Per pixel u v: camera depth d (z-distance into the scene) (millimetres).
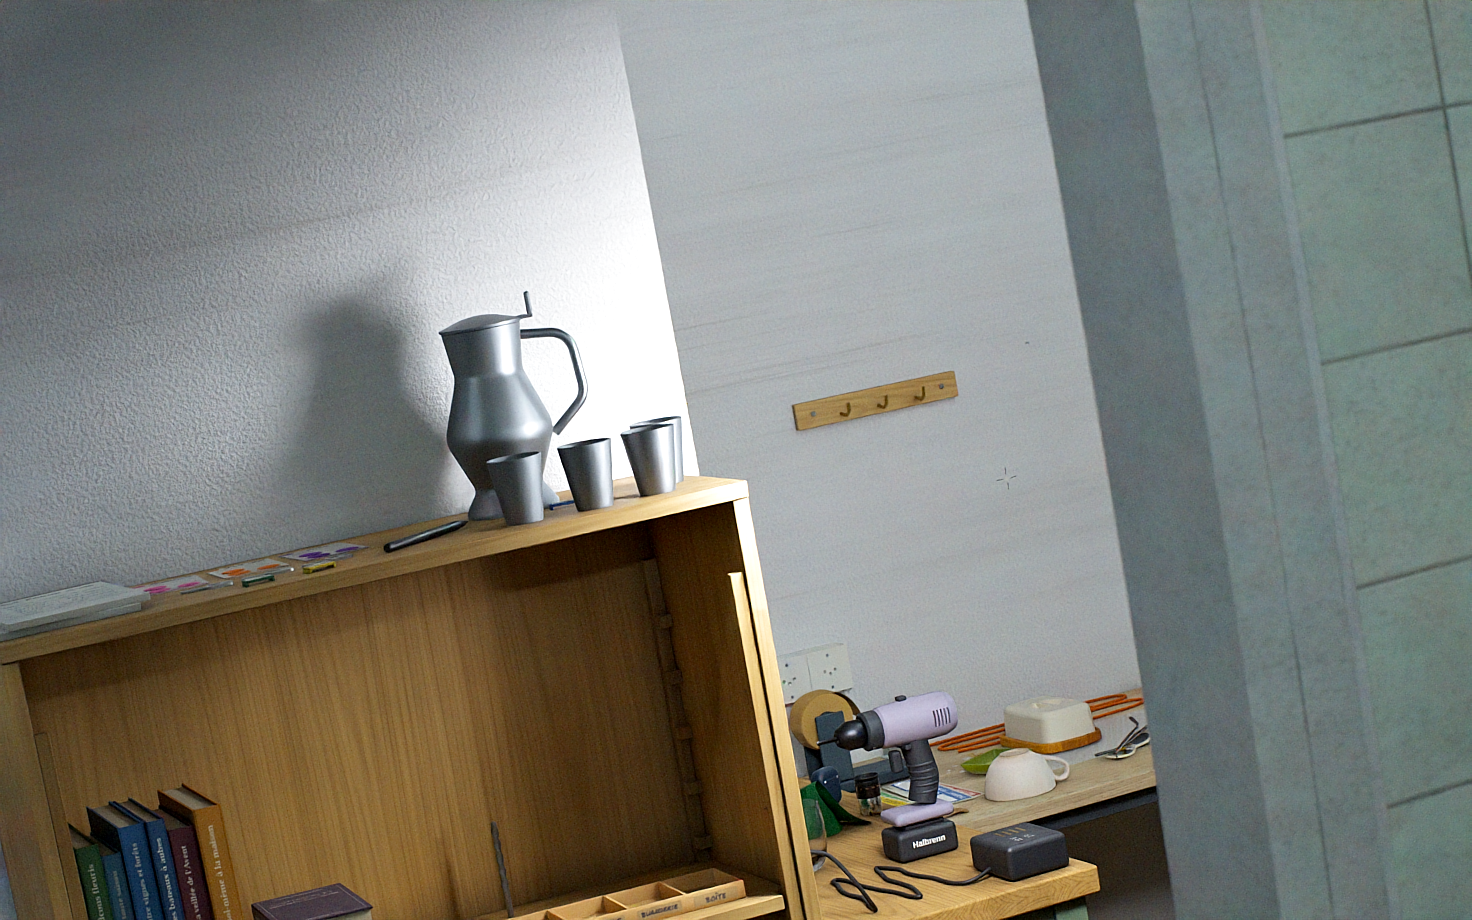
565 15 3603
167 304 3465
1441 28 2103
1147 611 2165
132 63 3440
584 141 3617
